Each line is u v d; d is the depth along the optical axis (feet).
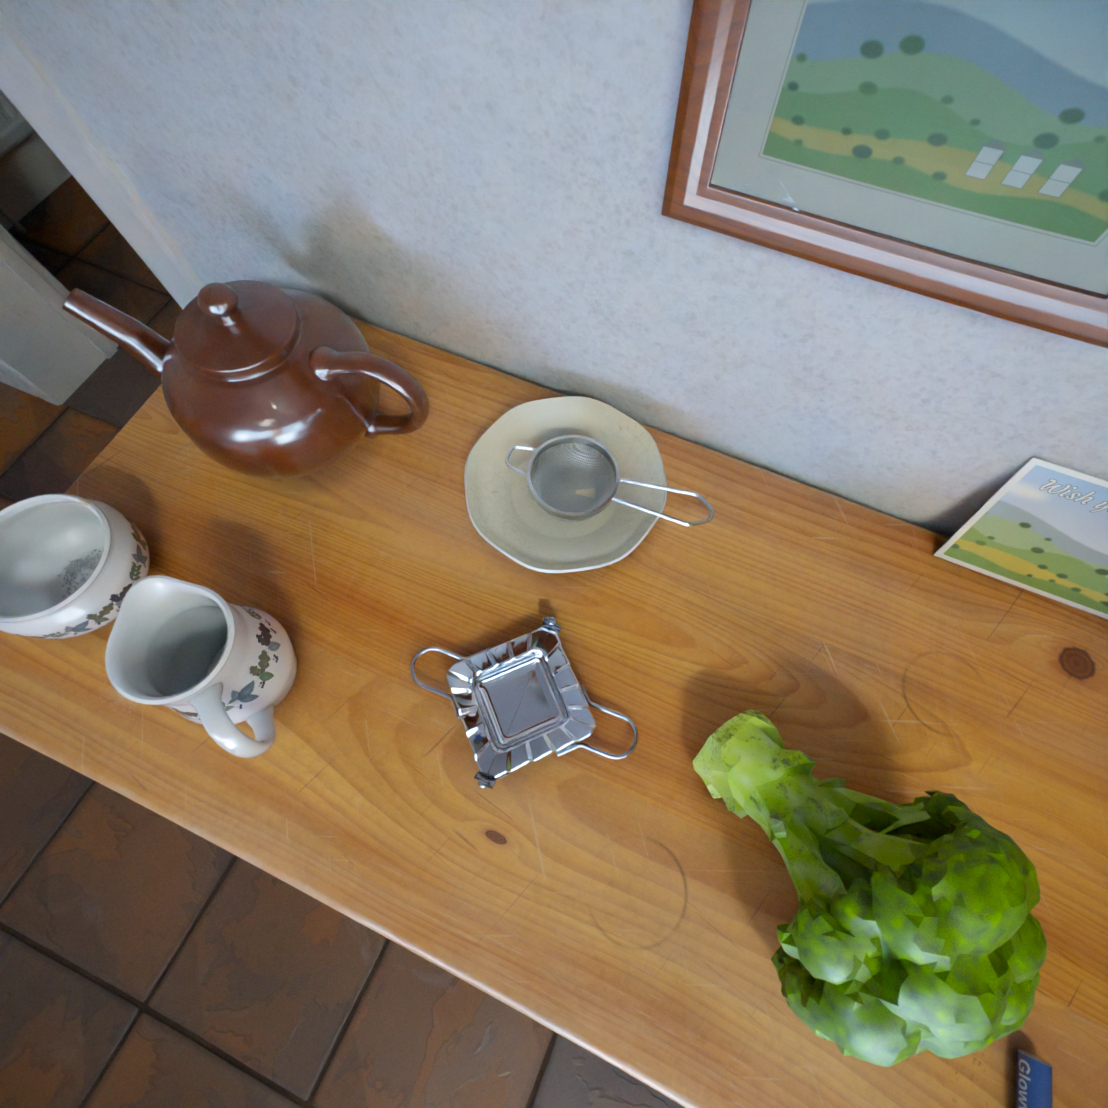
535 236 1.293
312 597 1.480
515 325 1.583
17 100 1.618
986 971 0.820
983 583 1.490
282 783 1.318
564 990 1.173
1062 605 1.468
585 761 1.334
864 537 1.538
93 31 1.338
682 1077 1.123
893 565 1.509
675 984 1.176
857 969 0.878
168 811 1.298
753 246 1.099
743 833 1.277
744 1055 1.135
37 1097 3.156
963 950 0.820
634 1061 1.132
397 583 1.494
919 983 0.828
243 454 1.359
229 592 1.486
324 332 1.373
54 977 3.342
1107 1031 1.154
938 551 1.503
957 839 0.880
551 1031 3.228
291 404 1.321
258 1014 3.266
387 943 3.387
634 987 1.174
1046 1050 1.142
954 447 1.313
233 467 1.421
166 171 1.646
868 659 1.418
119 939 3.402
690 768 1.327
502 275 1.440
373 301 1.761
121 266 5.321
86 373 4.845
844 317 1.147
